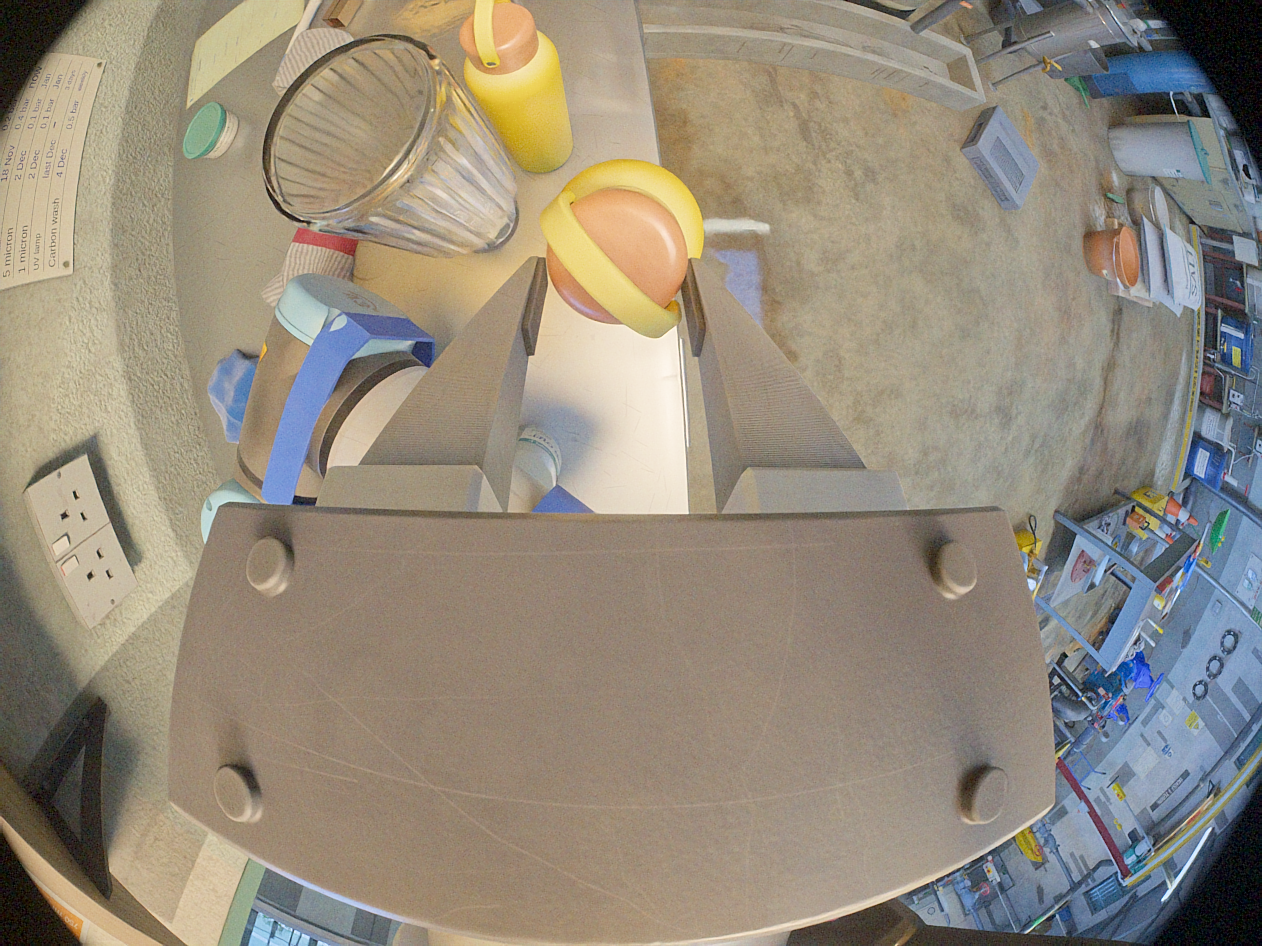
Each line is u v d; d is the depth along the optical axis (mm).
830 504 62
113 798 116
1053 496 1501
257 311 339
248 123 248
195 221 283
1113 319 1125
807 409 76
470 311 362
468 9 235
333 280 208
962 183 977
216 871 194
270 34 195
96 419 214
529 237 339
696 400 1275
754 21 769
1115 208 874
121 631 219
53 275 116
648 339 379
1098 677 1744
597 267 83
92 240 160
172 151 234
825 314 1180
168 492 325
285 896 811
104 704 162
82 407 193
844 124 933
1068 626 1370
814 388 1270
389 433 72
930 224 1050
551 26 253
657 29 713
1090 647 1179
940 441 1356
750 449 70
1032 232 1017
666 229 96
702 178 1022
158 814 165
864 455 1366
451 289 353
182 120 215
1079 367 1235
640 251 100
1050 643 2043
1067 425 1349
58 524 145
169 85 166
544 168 301
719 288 100
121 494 250
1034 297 1125
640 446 418
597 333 376
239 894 200
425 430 72
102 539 200
